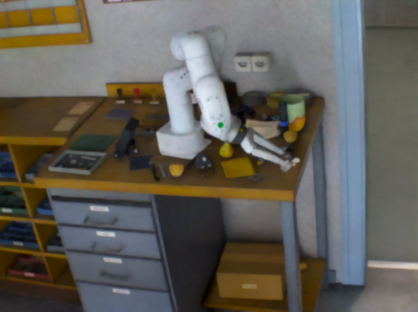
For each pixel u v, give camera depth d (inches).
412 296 105.76
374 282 110.49
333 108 96.03
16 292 119.35
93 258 90.70
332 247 108.67
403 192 133.37
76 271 93.18
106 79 105.12
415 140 151.63
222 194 77.64
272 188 75.51
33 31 102.80
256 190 75.93
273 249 103.11
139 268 88.95
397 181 137.34
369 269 113.74
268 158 73.73
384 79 184.59
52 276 112.98
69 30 100.77
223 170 80.55
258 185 76.47
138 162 84.94
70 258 92.16
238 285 100.16
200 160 80.60
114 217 85.55
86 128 96.48
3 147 115.90
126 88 103.92
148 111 98.83
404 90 176.55
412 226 122.77
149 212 83.32
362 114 94.58
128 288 91.71
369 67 193.59
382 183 137.49
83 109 102.75
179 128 83.82
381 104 170.67
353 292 109.11
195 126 84.93
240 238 113.39
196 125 85.31
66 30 100.93
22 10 101.75
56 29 101.36
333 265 110.51
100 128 95.82
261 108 94.64
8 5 101.68
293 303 84.14
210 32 74.85
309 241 109.43
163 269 87.73
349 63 91.26
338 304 107.07
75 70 105.99
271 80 96.75
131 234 86.17
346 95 93.86
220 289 101.46
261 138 76.13
